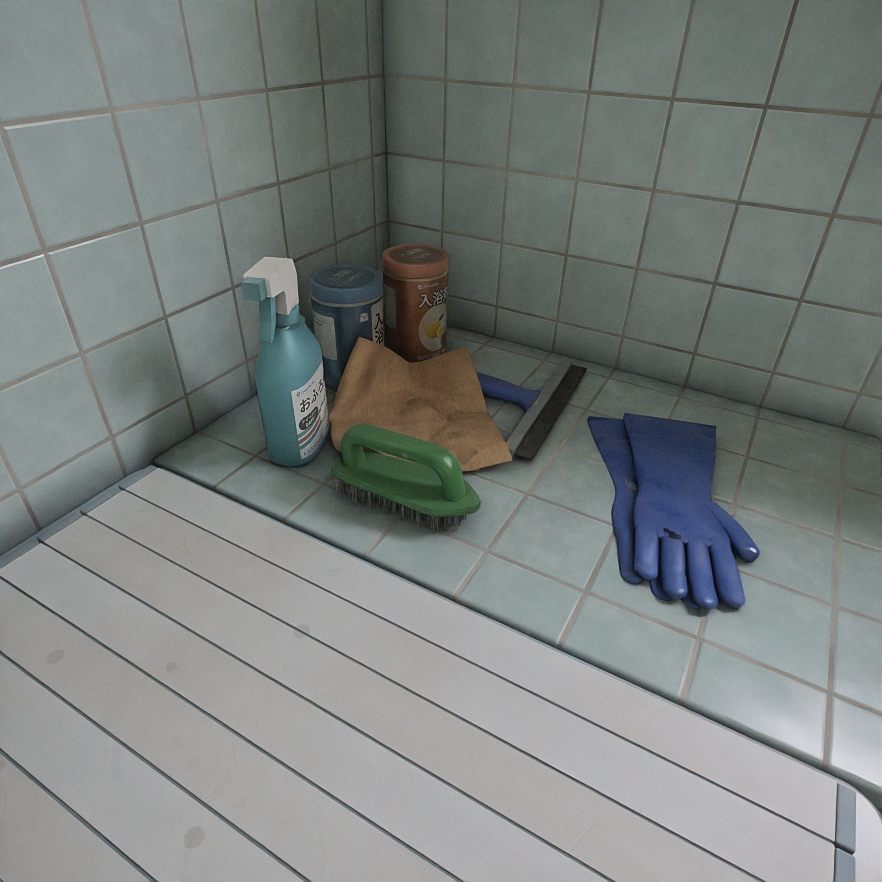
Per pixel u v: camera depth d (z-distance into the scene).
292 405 0.702
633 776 0.450
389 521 0.683
